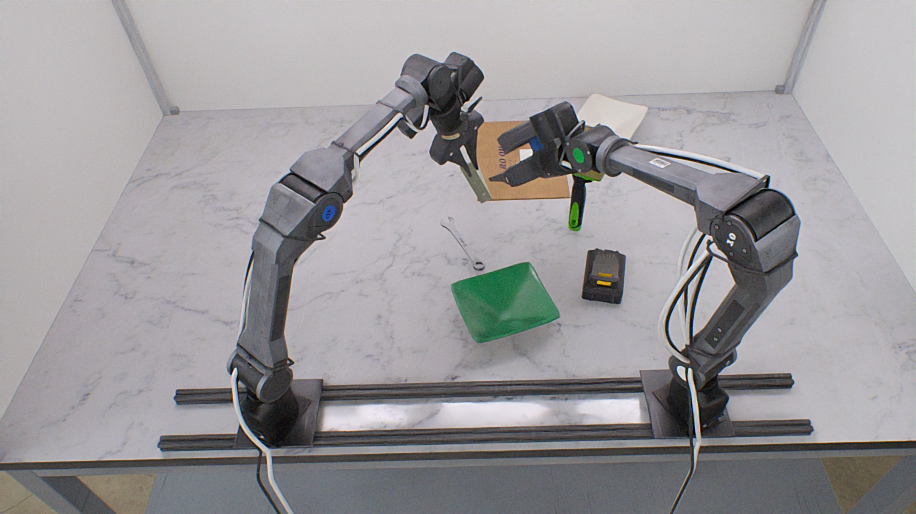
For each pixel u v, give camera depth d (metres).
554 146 1.019
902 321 1.204
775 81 1.709
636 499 1.547
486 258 1.350
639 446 1.054
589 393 1.121
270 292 0.908
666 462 1.607
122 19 1.547
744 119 1.646
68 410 1.137
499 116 1.692
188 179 1.560
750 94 1.720
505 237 1.390
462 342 1.207
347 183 0.906
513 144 1.052
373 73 1.681
